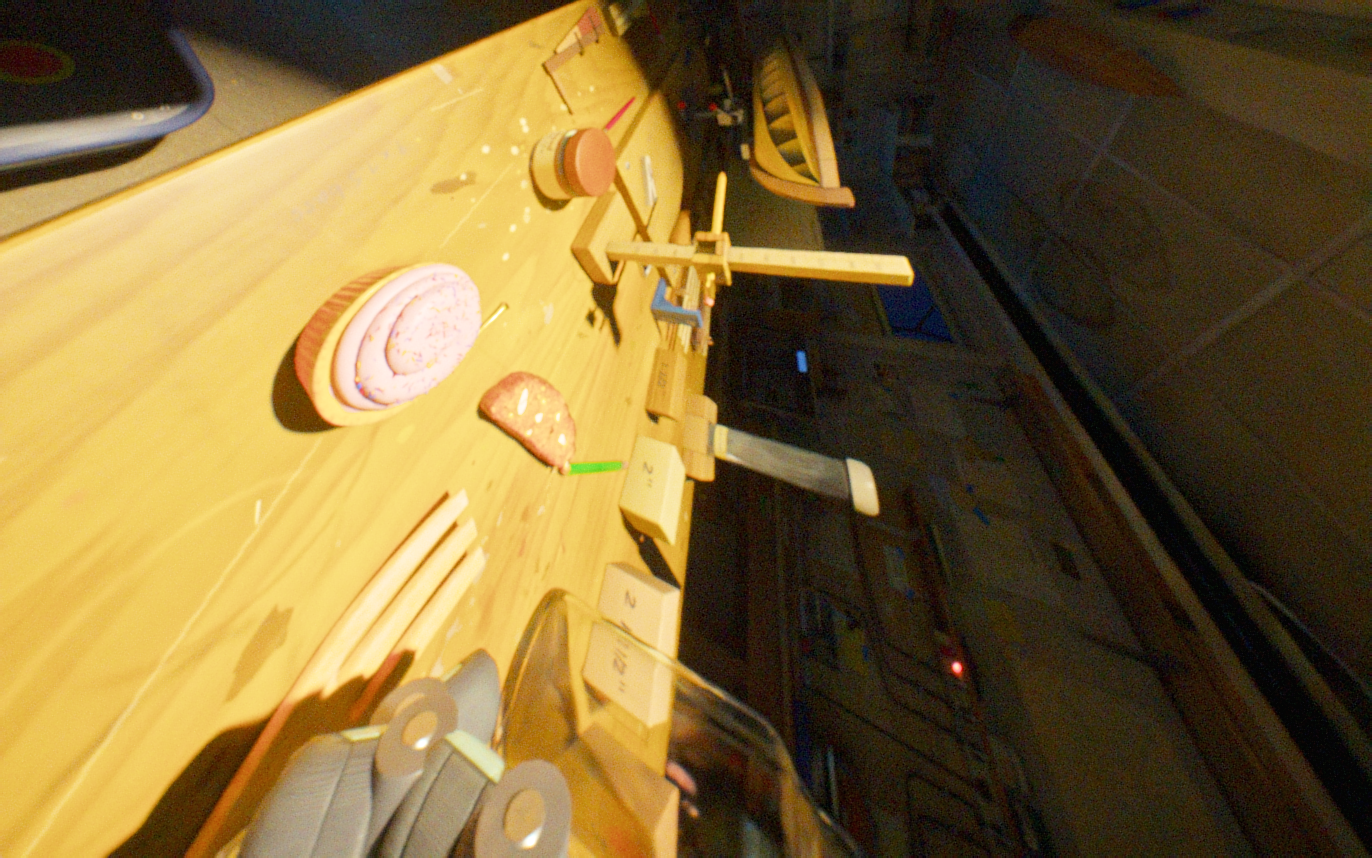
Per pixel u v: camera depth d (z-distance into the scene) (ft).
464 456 0.584
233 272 0.362
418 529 0.487
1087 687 3.295
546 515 0.748
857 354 6.251
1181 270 3.663
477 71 0.698
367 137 0.495
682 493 1.542
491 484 0.627
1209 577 2.793
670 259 0.890
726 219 3.068
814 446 5.361
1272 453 3.100
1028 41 3.870
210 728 0.319
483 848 0.223
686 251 0.881
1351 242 2.540
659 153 1.590
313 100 2.249
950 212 6.394
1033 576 3.870
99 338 0.288
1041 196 5.495
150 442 0.306
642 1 1.608
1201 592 2.871
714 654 3.097
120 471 0.291
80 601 0.270
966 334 6.160
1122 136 4.120
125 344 0.299
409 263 0.532
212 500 0.334
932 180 8.424
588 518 0.886
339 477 0.426
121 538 0.288
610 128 1.199
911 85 7.870
